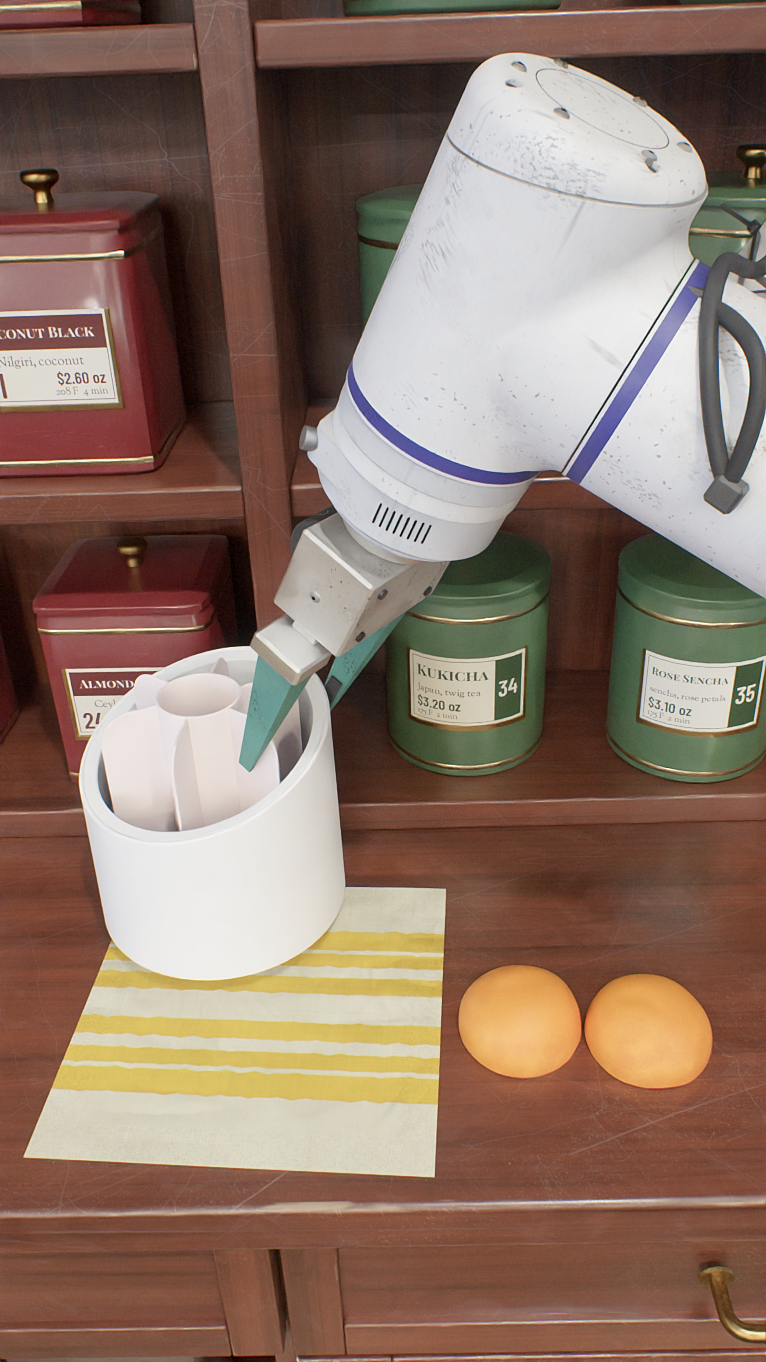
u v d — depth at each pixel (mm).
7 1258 626
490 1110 591
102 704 779
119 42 547
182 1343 660
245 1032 642
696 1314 650
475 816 795
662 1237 554
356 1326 651
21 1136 586
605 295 405
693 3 587
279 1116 591
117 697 776
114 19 606
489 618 745
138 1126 588
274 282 615
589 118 389
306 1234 553
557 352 413
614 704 818
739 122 731
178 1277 635
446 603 742
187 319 798
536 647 783
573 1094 598
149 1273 633
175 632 748
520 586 746
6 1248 560
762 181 640
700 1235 553
